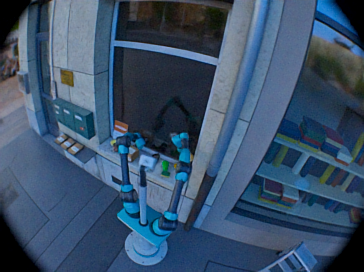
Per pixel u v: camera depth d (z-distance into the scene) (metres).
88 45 1.509
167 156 2.154
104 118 2.118
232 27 1.026
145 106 3.178
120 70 1.891
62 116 2.059
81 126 1.953
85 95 1.858
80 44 1.539
